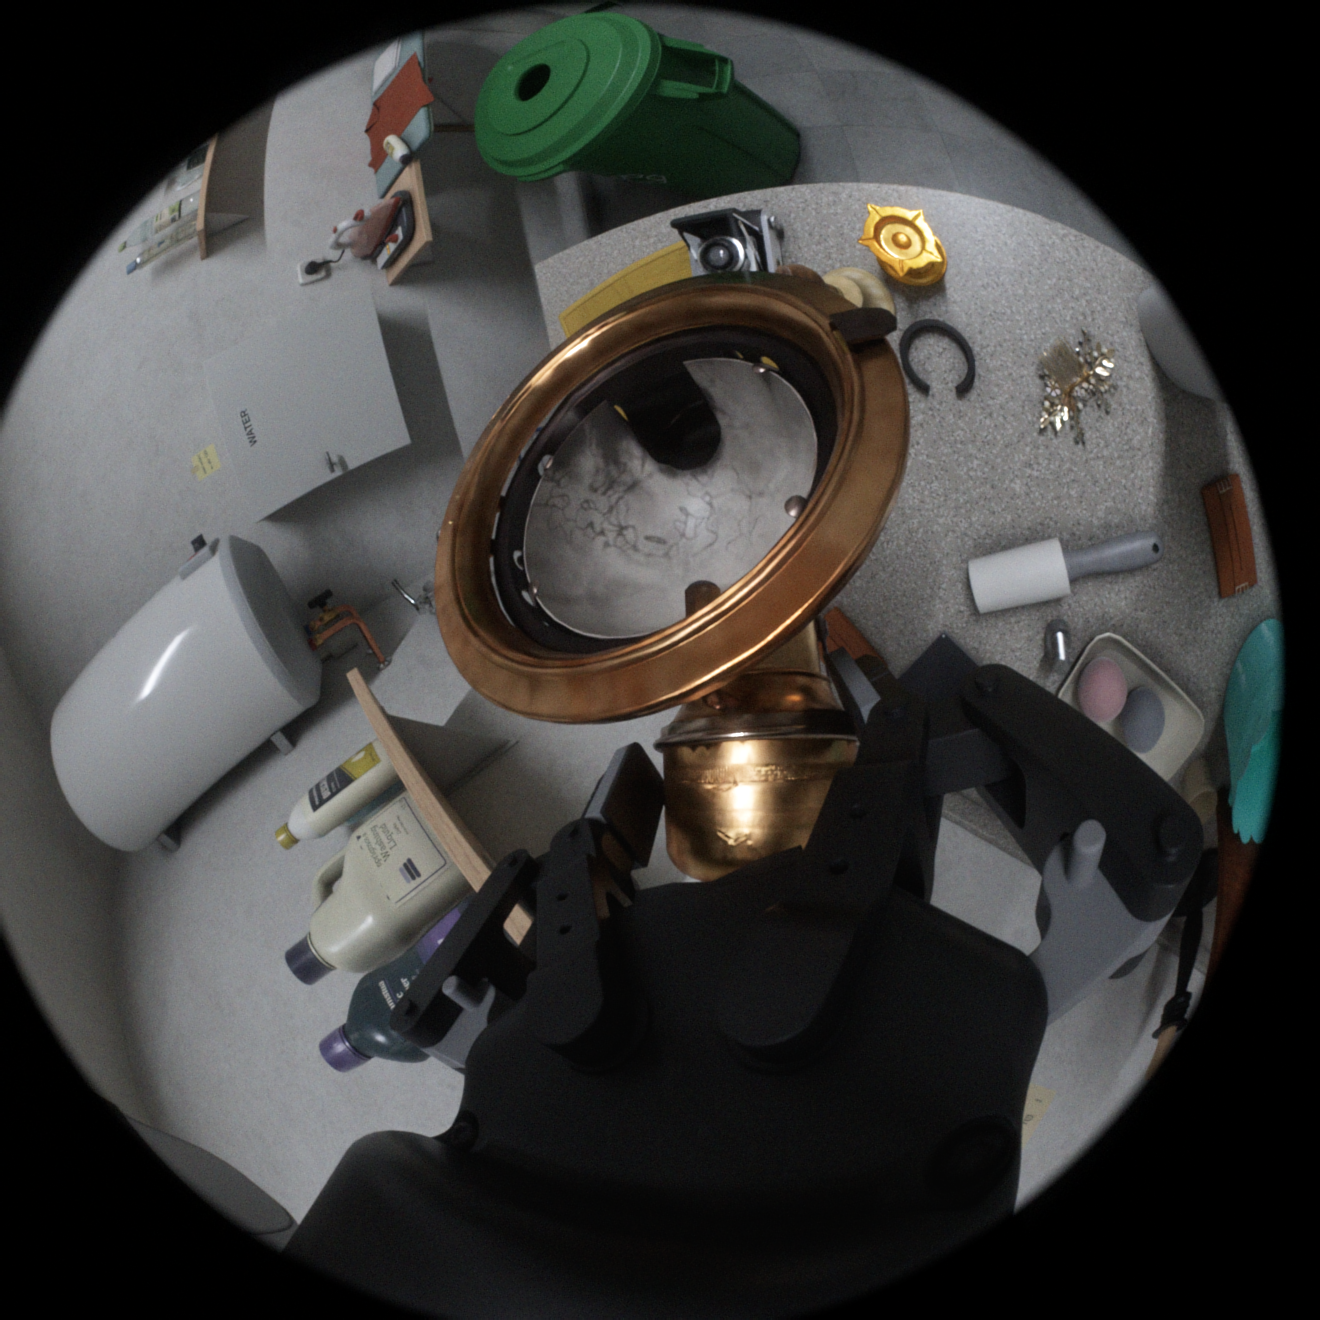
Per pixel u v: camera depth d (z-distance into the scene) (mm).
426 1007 60
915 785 51
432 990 64
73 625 396
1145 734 149
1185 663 110
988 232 85
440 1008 62
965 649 352
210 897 452
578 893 67
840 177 410
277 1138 147
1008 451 216
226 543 536
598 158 378
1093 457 144
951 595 339
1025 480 216
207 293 337
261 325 531
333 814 427
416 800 336
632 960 54
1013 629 294
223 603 503
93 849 392
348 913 331
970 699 55
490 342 1034
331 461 757
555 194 803
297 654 648
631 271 355
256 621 544
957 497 282
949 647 361
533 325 1092
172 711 445
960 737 57
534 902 97
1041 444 185
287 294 528
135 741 386
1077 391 123
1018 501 232
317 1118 204
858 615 446
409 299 785
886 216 127
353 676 501
